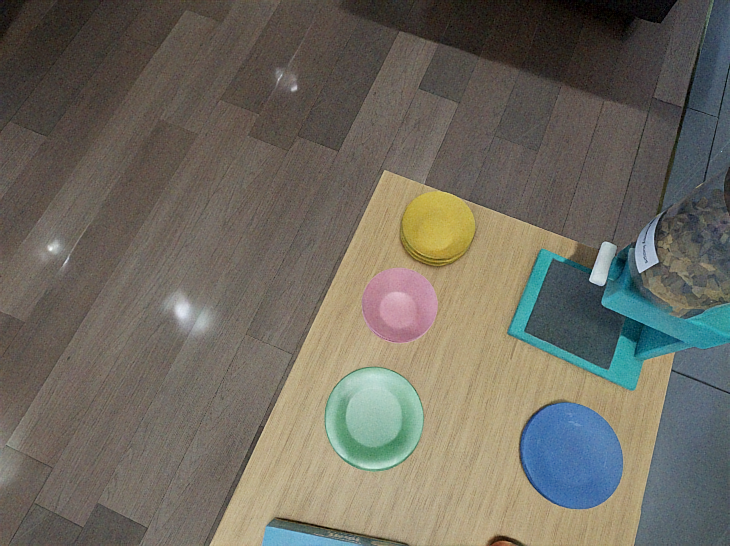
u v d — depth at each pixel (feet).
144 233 4.944
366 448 2.523
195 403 4.420
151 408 4.403
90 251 4.879
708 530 4.125
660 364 2.762
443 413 2.669
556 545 2.469
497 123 5.392
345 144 5.292
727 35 5.812
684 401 4.460
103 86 5.510
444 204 2.833
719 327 2.008
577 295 2.822
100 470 4.236
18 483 4.198
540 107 5.463
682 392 4.485
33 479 4.209
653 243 1.806
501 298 2.879
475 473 2.573
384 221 3.031
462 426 2.648
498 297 2.881
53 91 5.487
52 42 5.701
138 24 5.795
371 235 3.001
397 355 2.768
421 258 2.861
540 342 2.738
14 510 4.131
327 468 2.576
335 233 4.960
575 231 4.986
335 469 2.575
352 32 5.780
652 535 4.110
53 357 4.543
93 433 4.332
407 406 2.587
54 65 5.600
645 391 2.714
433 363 2.755
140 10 5.863
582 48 5.730
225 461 4.266
